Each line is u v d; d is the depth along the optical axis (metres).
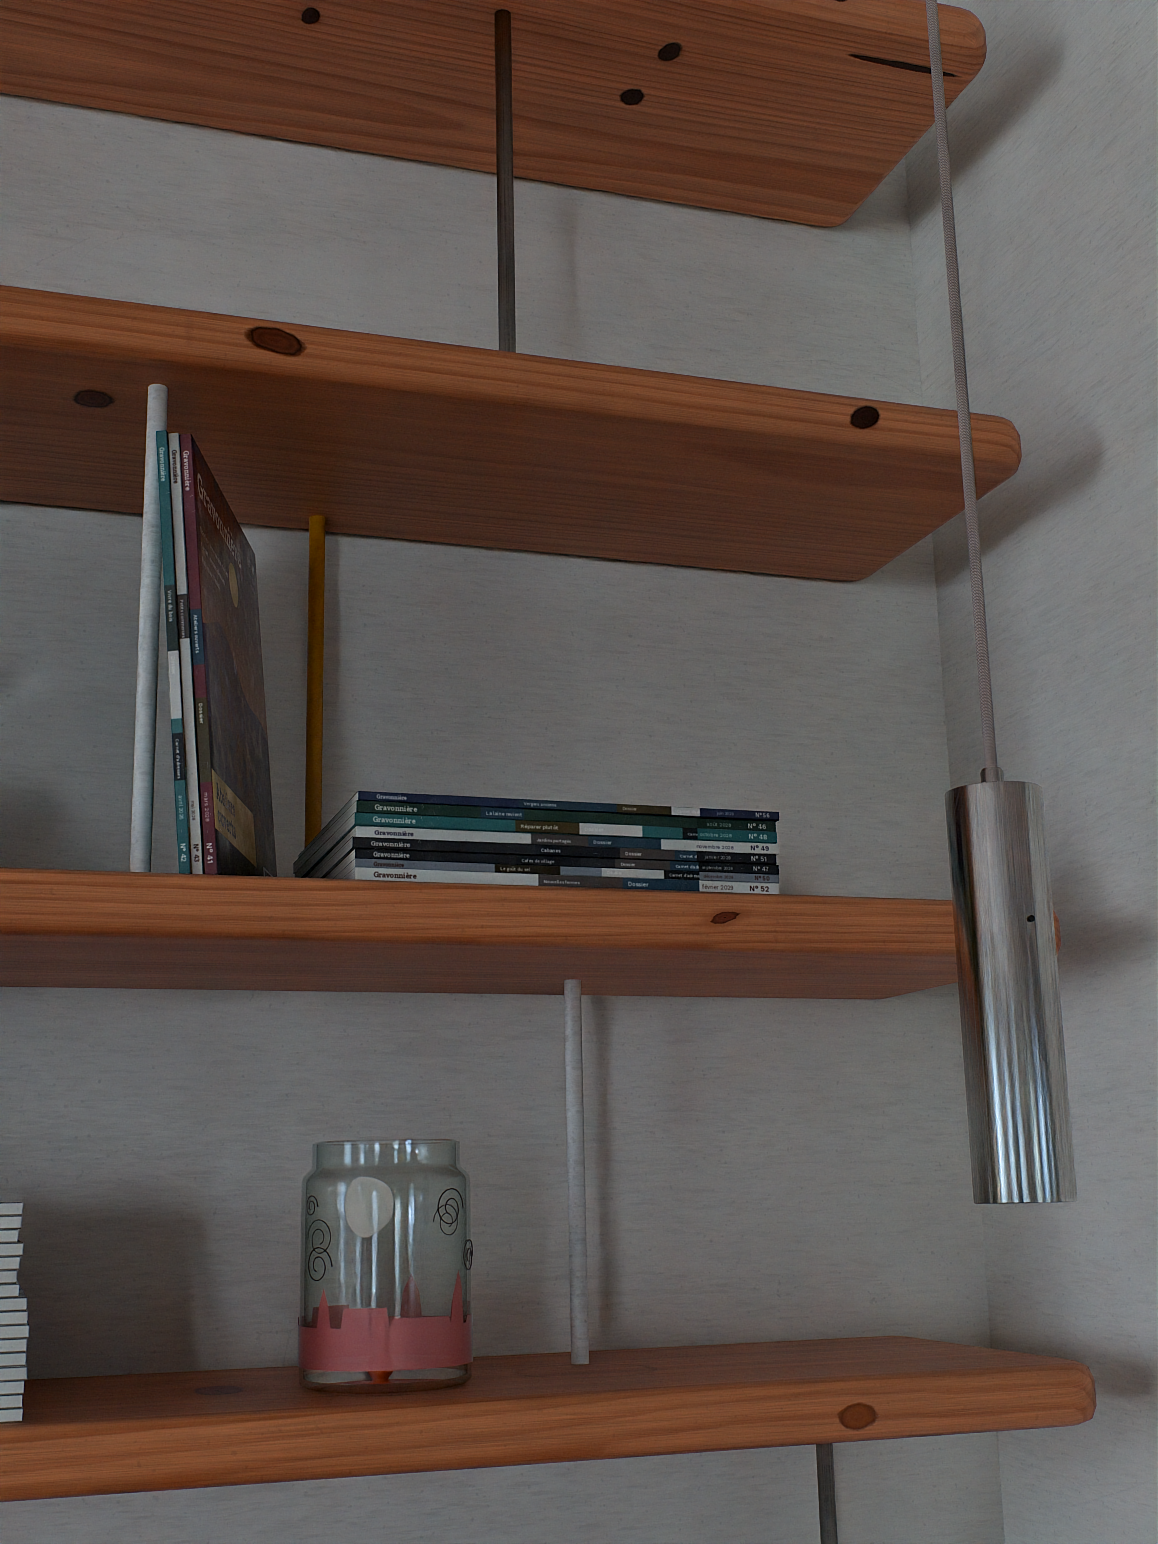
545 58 1.320
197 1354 1.192
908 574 1.514
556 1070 1.316
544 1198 1.291
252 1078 1.245
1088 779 1.293
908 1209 1.379
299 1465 0.942
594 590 1.417
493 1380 1.079
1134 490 1.259
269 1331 1.210
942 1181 1.394
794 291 1.544
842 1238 1.356
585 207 1.496
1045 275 1.383
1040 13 1.411
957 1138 1.406
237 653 1.158
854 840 1.439
